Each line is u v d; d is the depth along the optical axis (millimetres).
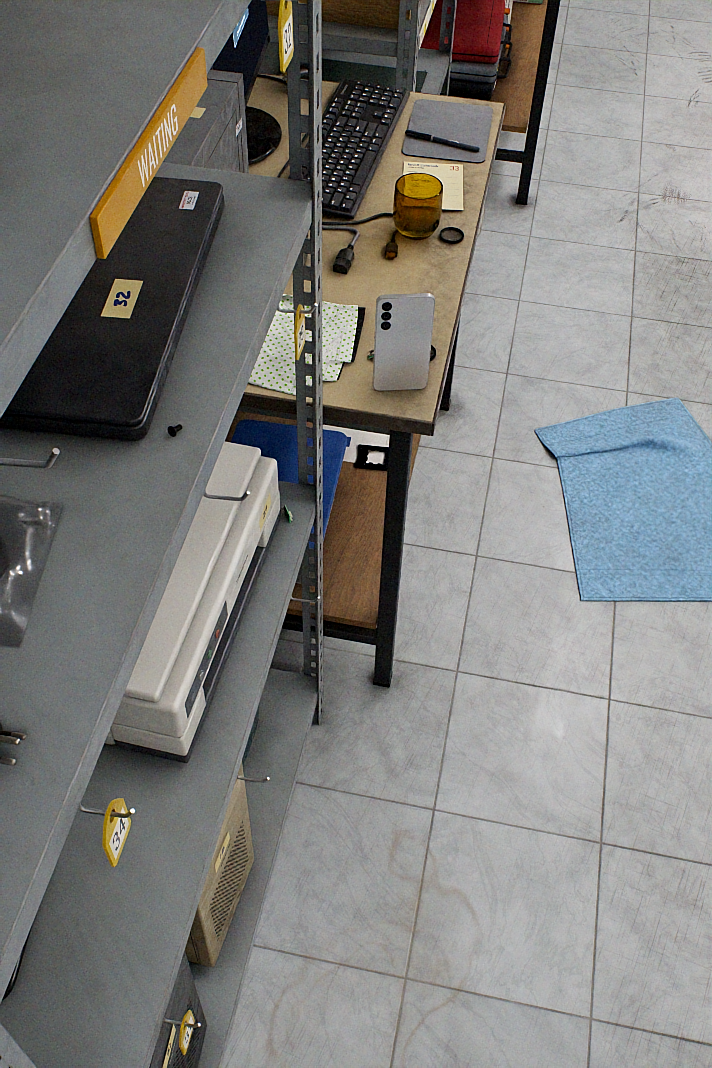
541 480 2448
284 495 1546
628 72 3692
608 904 1819
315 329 1292
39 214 576
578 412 2596
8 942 643
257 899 1691
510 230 3076
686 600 2233
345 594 1980
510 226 3089
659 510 2392
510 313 2834
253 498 1371
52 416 897
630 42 3834
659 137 3421
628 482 2445
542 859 1868
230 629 1365
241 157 1553
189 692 1204
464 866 1857
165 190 1110
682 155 3355
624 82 3646
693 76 3683
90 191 591
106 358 940
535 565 2289
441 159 1909
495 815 1919
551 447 2500
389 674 2050
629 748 2011
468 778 1965
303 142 1937
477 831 1899
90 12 729
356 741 2009
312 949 1761
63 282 561
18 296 531
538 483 2442
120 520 857
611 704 2072
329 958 1752
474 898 1821
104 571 823
